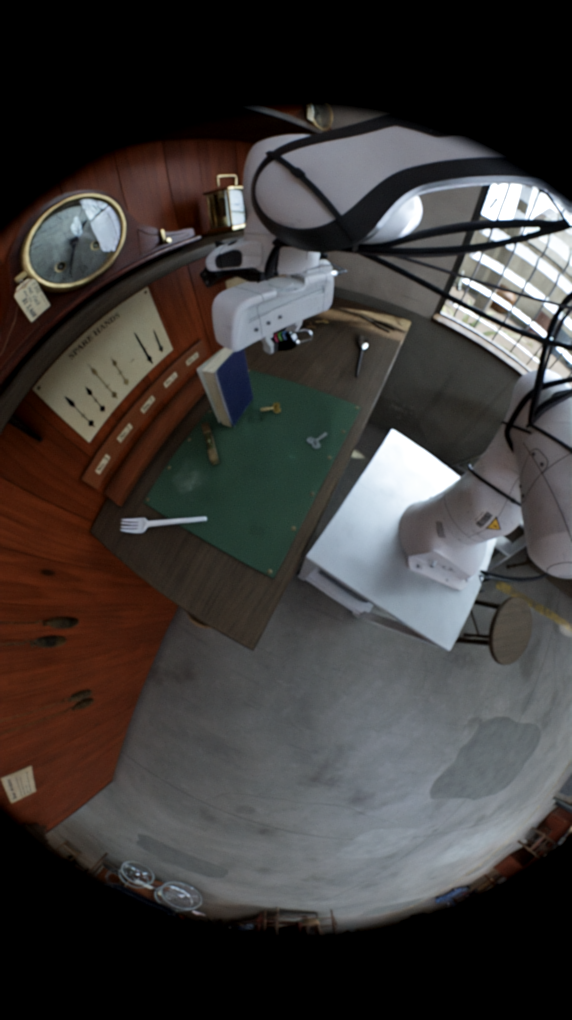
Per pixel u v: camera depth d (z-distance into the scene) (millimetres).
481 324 2505
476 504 254
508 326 112
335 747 987
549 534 121
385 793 832
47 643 307
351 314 746
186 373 552
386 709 1064
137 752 870
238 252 138
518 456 183
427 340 840
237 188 133
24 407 193
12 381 101
